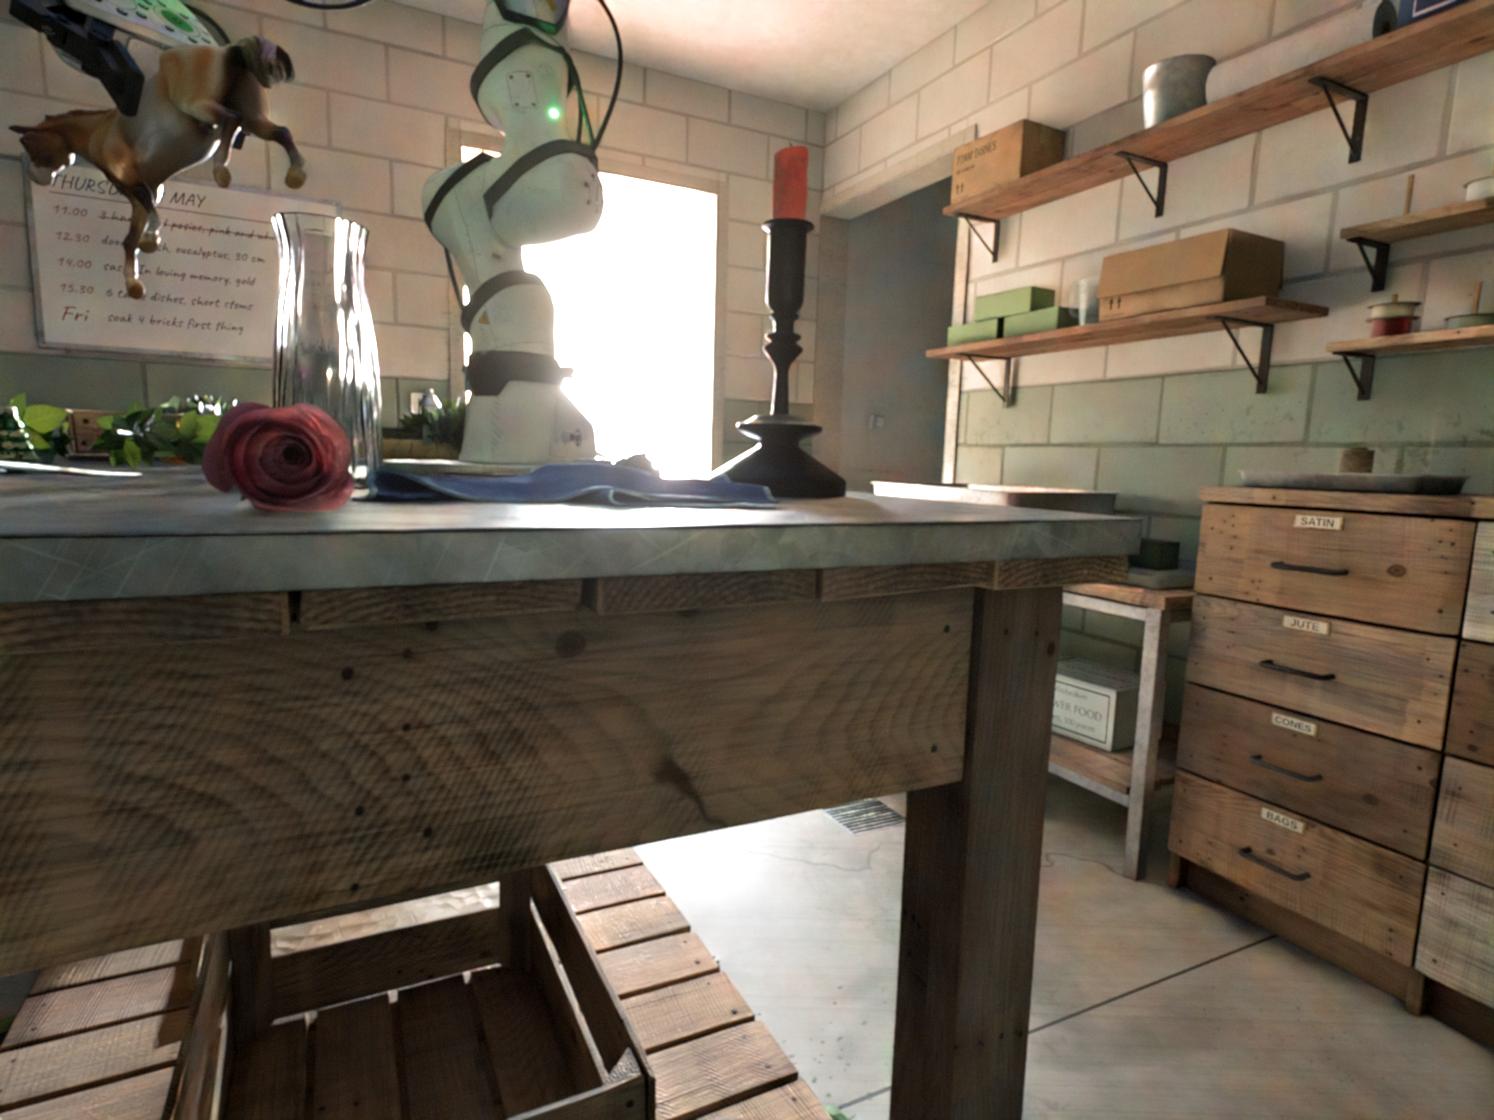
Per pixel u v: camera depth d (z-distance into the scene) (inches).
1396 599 55.06
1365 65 66.94
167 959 44.36
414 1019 39.67
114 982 42.42
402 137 120.04
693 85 138.62
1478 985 51.92
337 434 16.58
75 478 26.93
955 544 19.14
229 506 17.26
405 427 63.83
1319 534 59.17
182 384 111.98
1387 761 55.88
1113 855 77.24
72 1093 35.65
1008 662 22.19
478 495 21.43
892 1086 26.08
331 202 116.51
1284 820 61.97
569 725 17.19
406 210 121.46
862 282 158.58
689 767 18.61
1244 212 82.64
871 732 20.86
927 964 24.27
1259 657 63.29
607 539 15.29
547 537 14.77
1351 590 57.44
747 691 19.05
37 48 101.20
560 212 38.38
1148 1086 48.68
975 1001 23.35
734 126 142.87
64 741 13.33
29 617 11.70
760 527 16.74
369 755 15.45
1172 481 90.52
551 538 14.81
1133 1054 51.27
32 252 102.86
